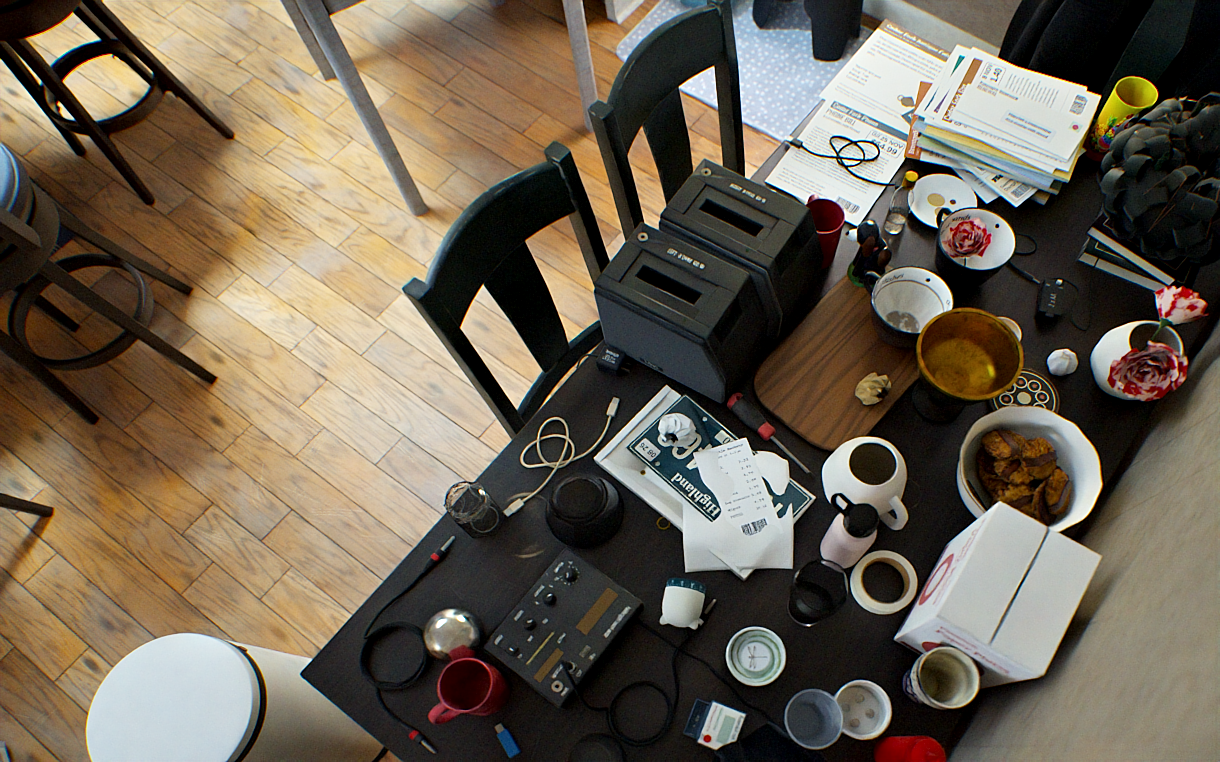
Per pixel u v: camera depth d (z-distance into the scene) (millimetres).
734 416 1189
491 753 1023
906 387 1191
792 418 1173
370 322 2135
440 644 981
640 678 1056
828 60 2449
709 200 1125
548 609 1034
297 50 2466
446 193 2282
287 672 1366
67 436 2015
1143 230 1168
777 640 1052
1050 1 1473
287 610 1866
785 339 1218
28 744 1760
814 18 2342
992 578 891
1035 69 1543
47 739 1763
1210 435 940
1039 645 866
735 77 1321
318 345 2110
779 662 1049
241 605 1869
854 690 1047
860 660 1066
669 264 1087
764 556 1096
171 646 1237
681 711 1042
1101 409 1196
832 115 1381
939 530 1129
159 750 1181
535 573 1105
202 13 2517
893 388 1190
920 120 1307
